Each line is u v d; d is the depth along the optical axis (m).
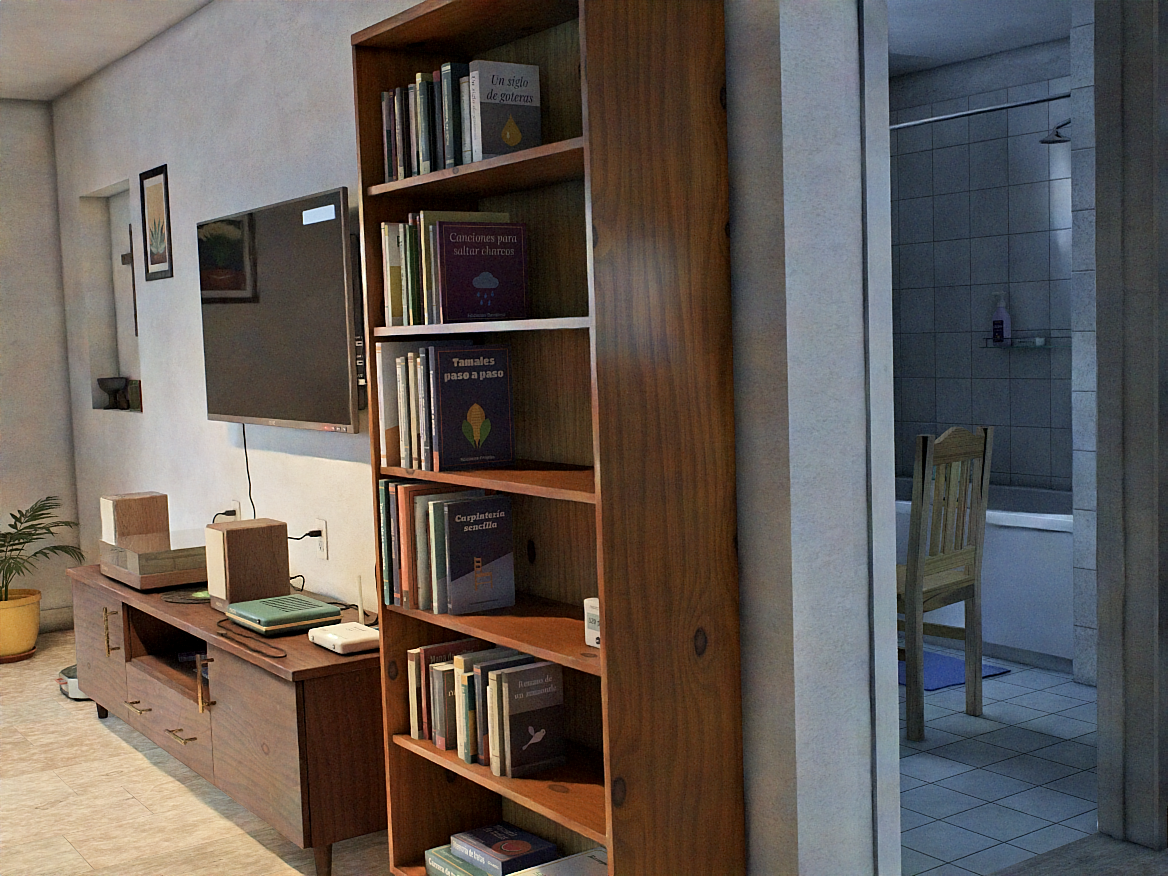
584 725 2.900
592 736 2.879
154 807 3.766
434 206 3.036
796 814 2.421
